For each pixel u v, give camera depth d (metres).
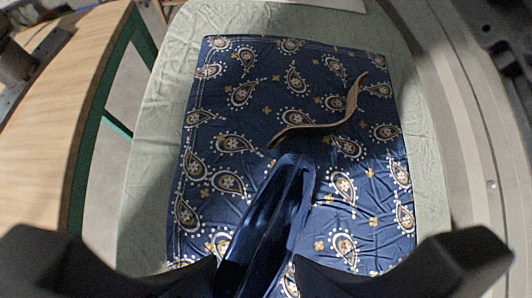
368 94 0.238
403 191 0.206
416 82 0.256
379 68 0.254
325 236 0.188
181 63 0.236
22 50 0.174
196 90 0.224
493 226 0.198
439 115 0.296
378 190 0.204
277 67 0.240
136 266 0.169
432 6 0.272
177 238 0.179
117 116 1.125
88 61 0.219
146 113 0.214
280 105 0.224
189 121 0.212
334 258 0.183
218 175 0.198
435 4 0.263
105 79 0.241
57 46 0.216
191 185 0.194
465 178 0.241
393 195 0.204
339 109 0.228
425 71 0.321
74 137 0.191
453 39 0.244
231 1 0.278
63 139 0.186
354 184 0.205
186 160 0.200
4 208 0.154
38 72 0.205
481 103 0.210
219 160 0.203
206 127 0.212
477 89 0.215
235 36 0.252
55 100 0.200
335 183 0.204
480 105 0.212
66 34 0.223
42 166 0.175
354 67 0.250
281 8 0.278
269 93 0.228
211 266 0.112
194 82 0.227
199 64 0.235
